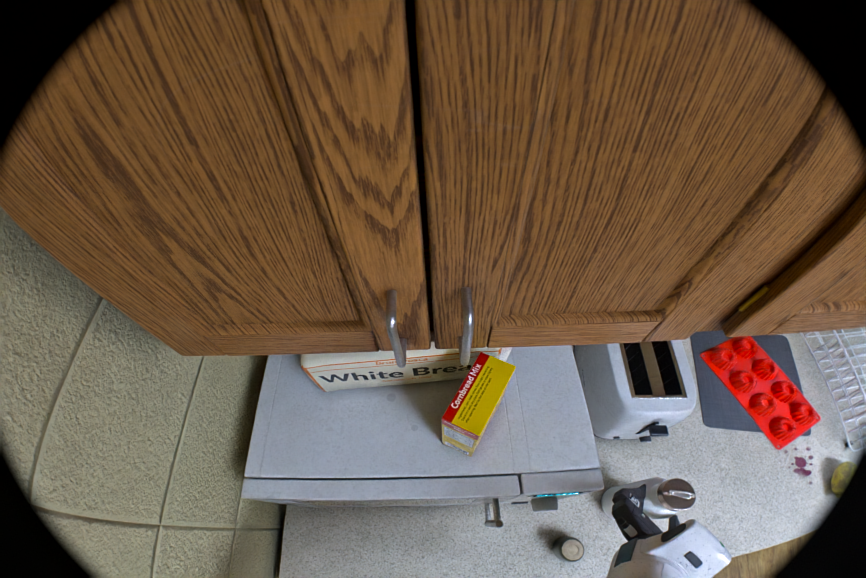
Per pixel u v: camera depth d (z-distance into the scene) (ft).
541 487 1.673
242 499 2.030
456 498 1.704
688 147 0.687
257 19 0.465
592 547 2.264
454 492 1.674
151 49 0.499
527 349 2.075
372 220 0.809
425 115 0.605
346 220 0.807
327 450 1.789
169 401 1.521
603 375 2.417
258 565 2.097
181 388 1.609
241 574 1.892
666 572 1.128
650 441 2.528
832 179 0.703
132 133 0.623
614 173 0.745
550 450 1.762
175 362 1.582
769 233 0.864
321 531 2.367
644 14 0.483
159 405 1.456
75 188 0.717
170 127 0.621
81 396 1.085
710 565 1.145
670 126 0.648
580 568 2.195
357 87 0.558
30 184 0.660
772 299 1.161
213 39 0.500
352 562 2.257
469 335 1.034
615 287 1.111
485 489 1.677
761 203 0.786
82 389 1.092
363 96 0.571
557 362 2.025
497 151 0.667
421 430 1.836
